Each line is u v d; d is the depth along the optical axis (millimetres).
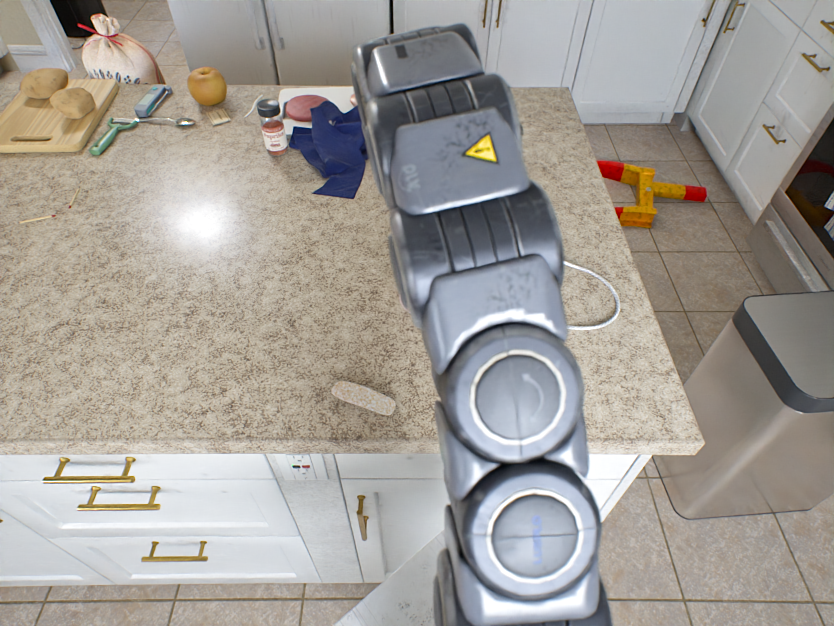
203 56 2412
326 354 796
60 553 1143
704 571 1464
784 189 2003
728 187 2567
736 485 1373
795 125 2001
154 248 942
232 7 2260
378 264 920
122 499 948
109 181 1066
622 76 2652
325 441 709
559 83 2676
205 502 961
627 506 1575
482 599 220
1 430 715
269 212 1008
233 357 792
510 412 206
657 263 2232
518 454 212
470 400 207
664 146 2791
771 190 2139
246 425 720
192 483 880
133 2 3962
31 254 930
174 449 723
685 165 2682
